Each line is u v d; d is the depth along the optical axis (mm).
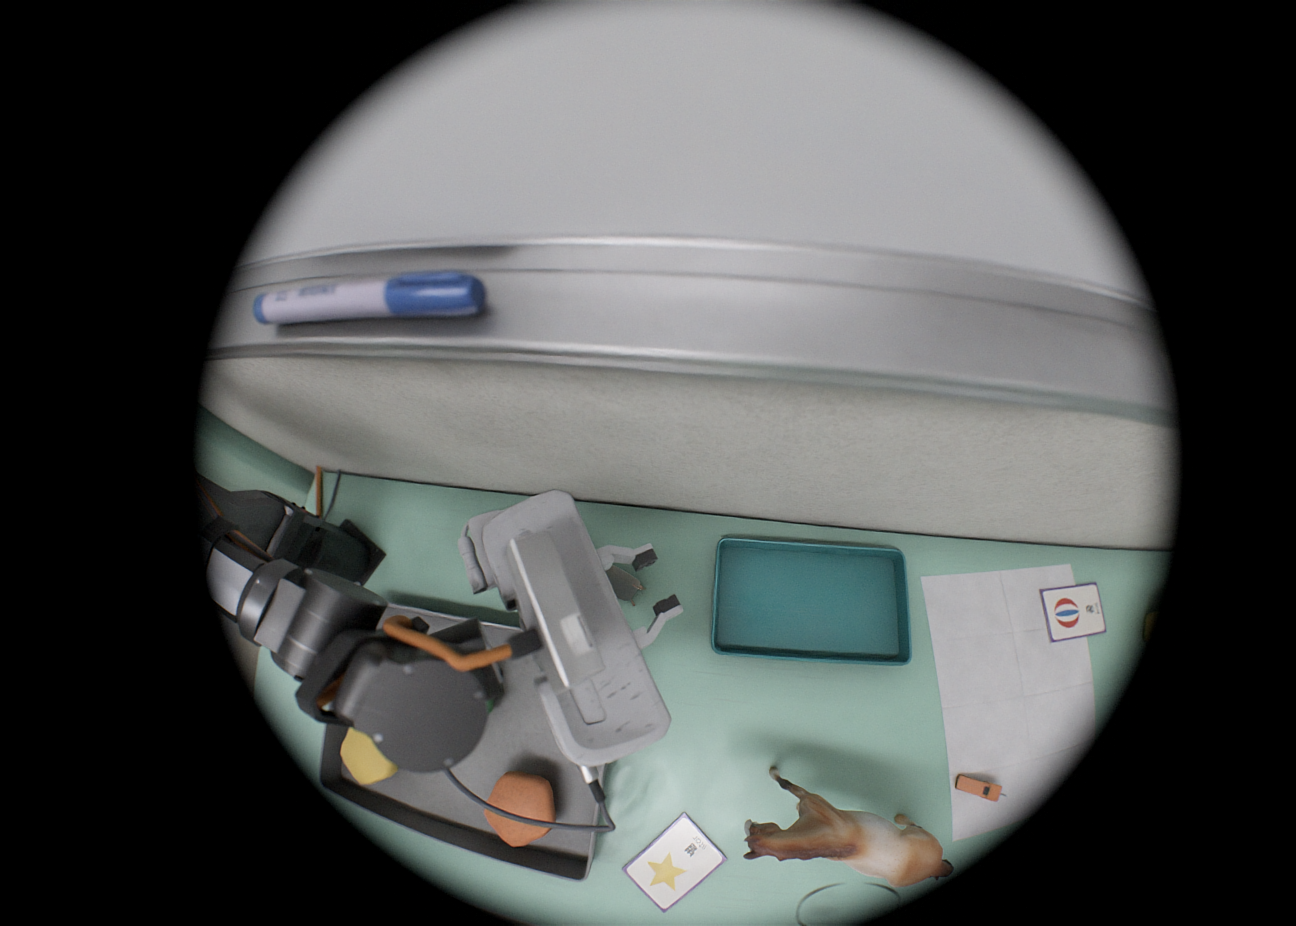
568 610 240
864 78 106
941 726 430
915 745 425
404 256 184
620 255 175
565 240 171
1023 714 426
